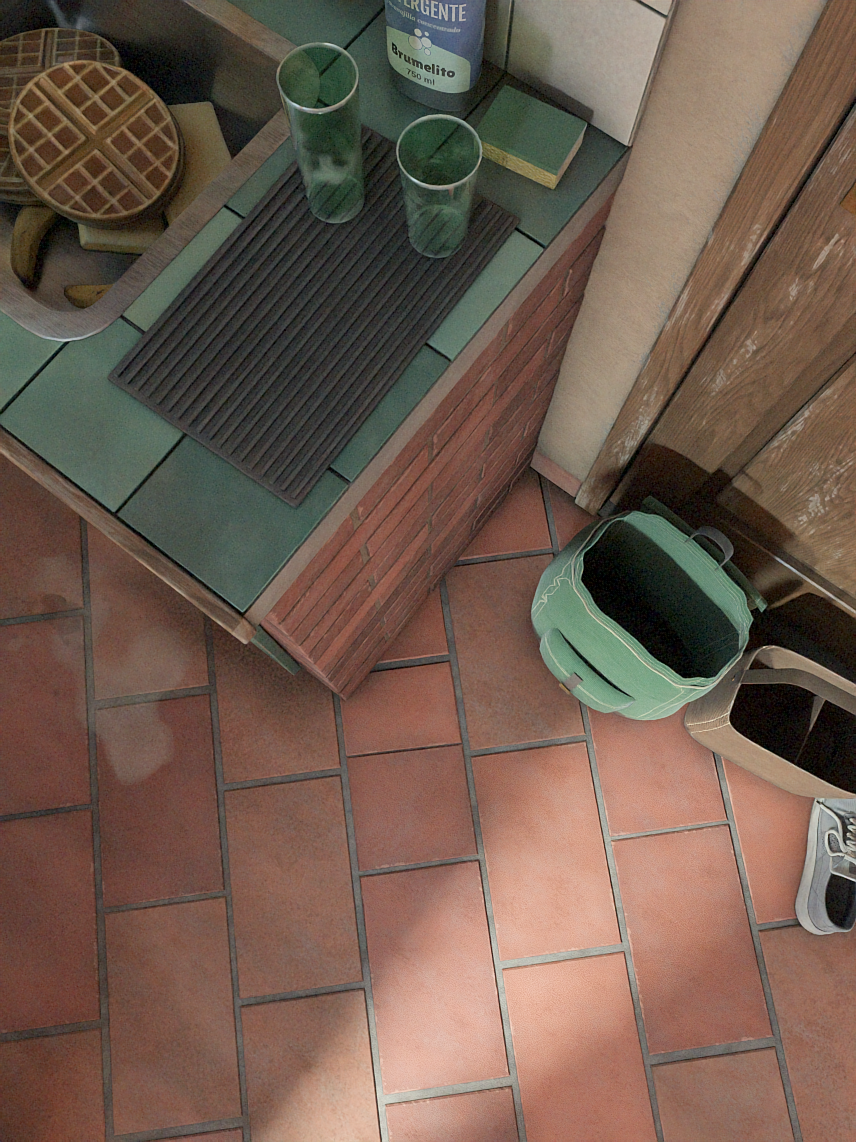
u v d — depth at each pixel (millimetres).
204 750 1609
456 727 1617
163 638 1660
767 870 1554
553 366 1275
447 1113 1462
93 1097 1471
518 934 1530
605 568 1612
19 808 1585
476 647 1654
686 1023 1495
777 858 1559
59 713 1626
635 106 813
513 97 846
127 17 1003
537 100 845
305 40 899
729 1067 1478
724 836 1569
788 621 1638
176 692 1638
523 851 1564
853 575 1366
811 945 1524
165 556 766
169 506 777
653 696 1351
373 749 1608
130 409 800
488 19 841
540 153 831
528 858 1561
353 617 1176
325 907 1542
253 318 817
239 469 781
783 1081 1475
